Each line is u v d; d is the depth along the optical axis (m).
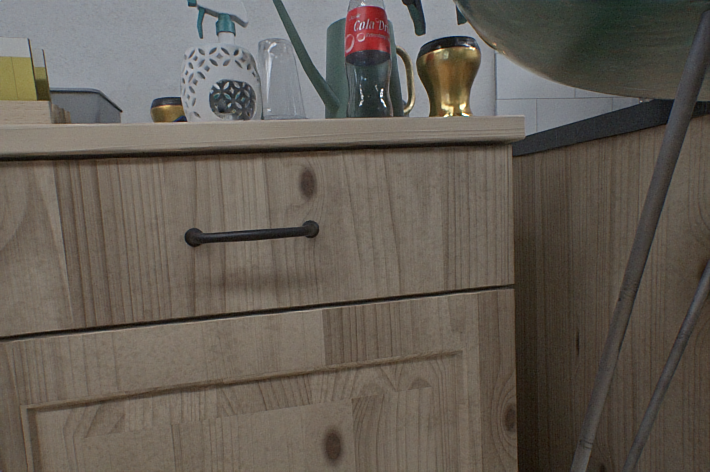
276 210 0.483
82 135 0.429
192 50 0.486
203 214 0.468
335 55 0.600
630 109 0.619
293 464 0.515
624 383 0.680
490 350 0.553
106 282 0.455
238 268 0.480
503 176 0.534
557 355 0.830
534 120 0.986
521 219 0.909
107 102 0.697
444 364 0.549
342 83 0.593
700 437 0.571
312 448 0.518
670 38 0.159
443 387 0.549
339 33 0.593
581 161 0.730
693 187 0.551
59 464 0.467
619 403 0.693
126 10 0.810
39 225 0.437
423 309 0.529
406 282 0.521
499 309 0.550
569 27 0.157
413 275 0.522
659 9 0.137
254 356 0.493
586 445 0.202
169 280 0.467
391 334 0.524
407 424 0.540
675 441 0.606
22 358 0.446
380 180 0.504
